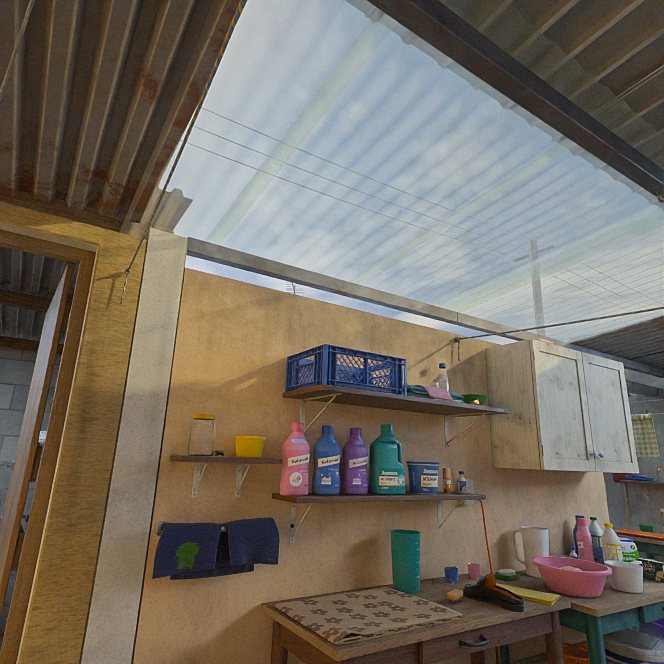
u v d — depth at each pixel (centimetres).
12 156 139.4
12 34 104.0
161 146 140.5
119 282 164.3
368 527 200.1
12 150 137.2
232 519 168.9
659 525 427.7
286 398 191.1
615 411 276.3
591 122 130.0
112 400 155.3
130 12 100.9
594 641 186.1
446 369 247.3
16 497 159.1
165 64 113.5
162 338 168.4
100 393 153.8
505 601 172.8
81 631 138.5
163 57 111.6
